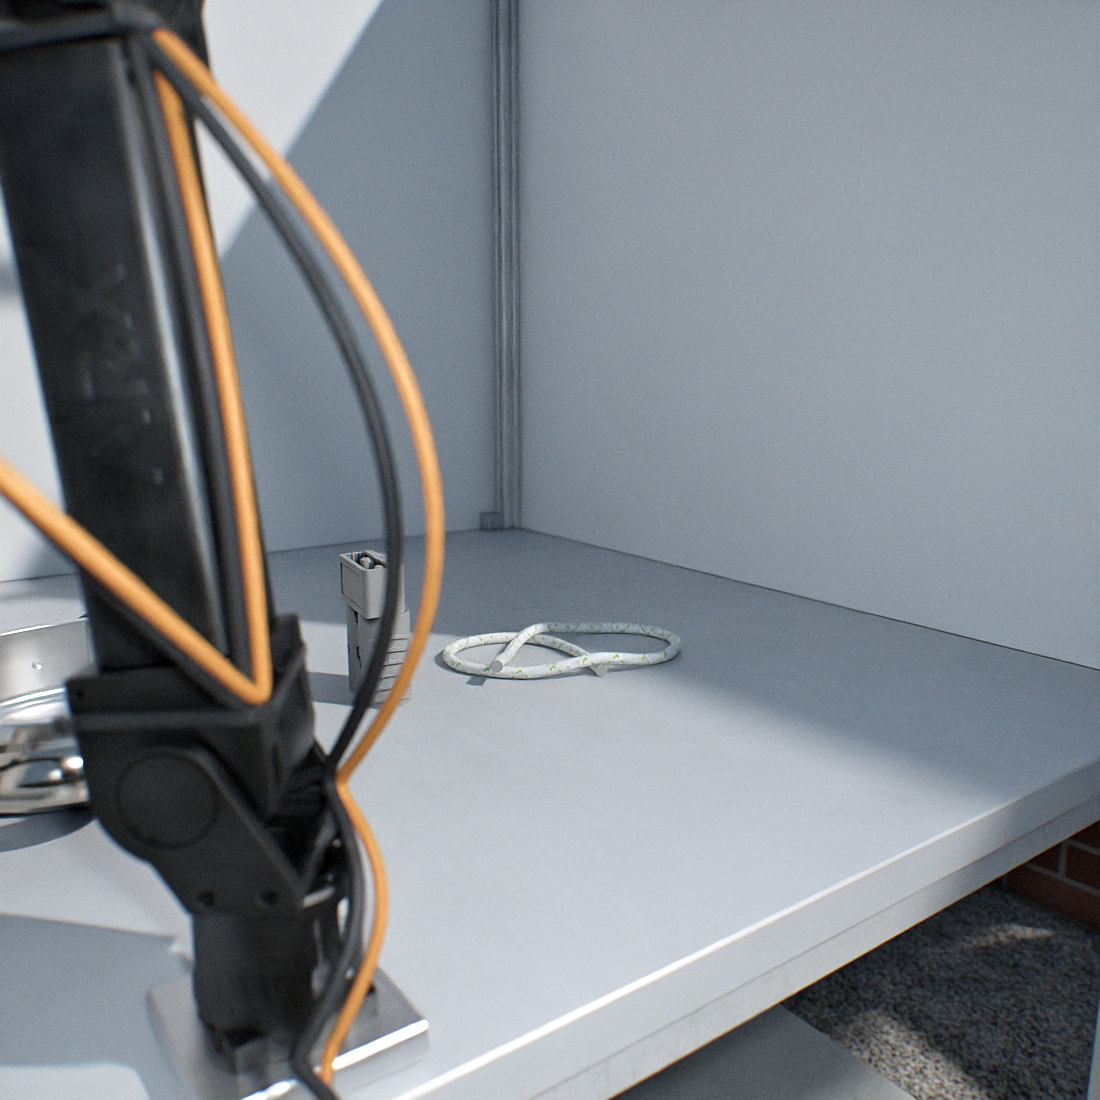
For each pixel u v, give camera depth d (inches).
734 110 41.75
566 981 15.45
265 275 49.12
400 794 22.23
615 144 48.42
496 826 20.69
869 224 36.85
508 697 28.82
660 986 15.73
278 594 41.92
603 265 50.26
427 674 30.98
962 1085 51.82
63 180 10.72
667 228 46.01
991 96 32.41
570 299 52.93
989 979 60.85
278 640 12.97
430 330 55.14
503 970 15.73
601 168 49.52
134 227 10.82
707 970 16.39
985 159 32.82
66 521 8.46
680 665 31.98
